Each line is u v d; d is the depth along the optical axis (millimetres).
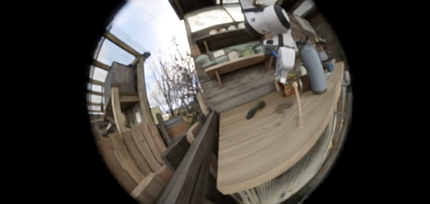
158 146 614
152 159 442
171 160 84
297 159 66
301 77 261
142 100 652
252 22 188
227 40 575
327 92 115
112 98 257
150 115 709
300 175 95
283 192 96
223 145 193
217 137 456
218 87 653
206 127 256
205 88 654
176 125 982
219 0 575
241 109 518
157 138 659
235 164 113
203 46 559
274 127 173
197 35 651
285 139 112
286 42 173
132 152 280
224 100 653
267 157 97
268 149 115
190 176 70
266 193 96
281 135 130
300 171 95
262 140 150
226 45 651
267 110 309
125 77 475
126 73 490
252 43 648
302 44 149
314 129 76
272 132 158
